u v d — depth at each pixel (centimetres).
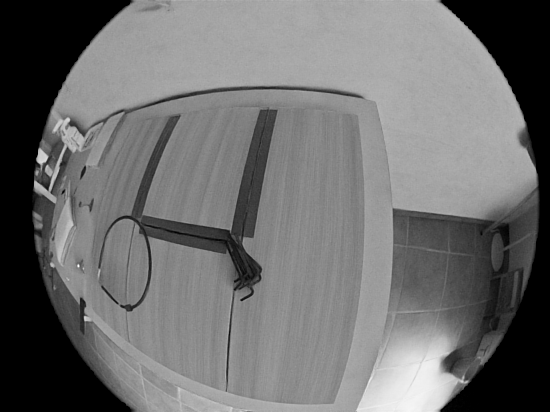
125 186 39.3
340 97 46.2
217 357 26.5
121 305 27.8
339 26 29.4
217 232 34.3
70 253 34.3
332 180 36.7
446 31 15.9
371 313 29.5
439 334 88.1
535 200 41.9
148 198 37.5
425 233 117.3
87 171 45.7
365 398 76.8
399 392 72.8
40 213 157.6
